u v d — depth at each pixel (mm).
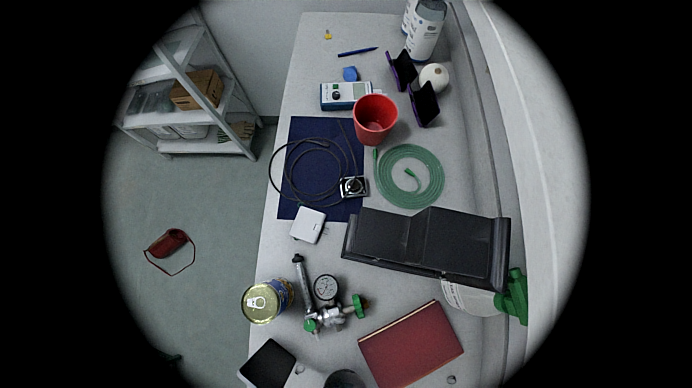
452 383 413
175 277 1297
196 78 970
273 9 779
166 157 1468
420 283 479
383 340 425
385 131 485
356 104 496
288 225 515
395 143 574
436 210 308
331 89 581
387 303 468
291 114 599
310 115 598
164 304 1246
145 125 1049
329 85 585
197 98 860
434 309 441
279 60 1040
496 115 468
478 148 520
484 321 444
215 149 1370
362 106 525
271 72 1119
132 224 1389
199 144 1381
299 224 497
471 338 444
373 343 424
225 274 1309
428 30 529
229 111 1457
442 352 416
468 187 541
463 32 598
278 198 533
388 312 462
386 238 393
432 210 308
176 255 1336
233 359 1169
